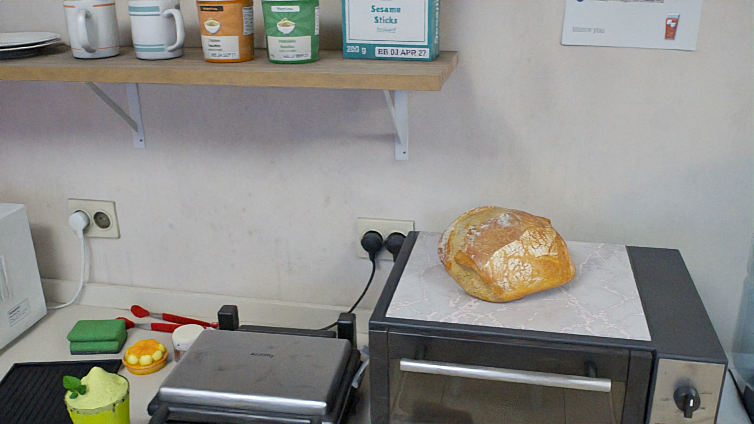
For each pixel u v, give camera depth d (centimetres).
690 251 124.5
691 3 110.3
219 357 112.9
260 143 134.5
